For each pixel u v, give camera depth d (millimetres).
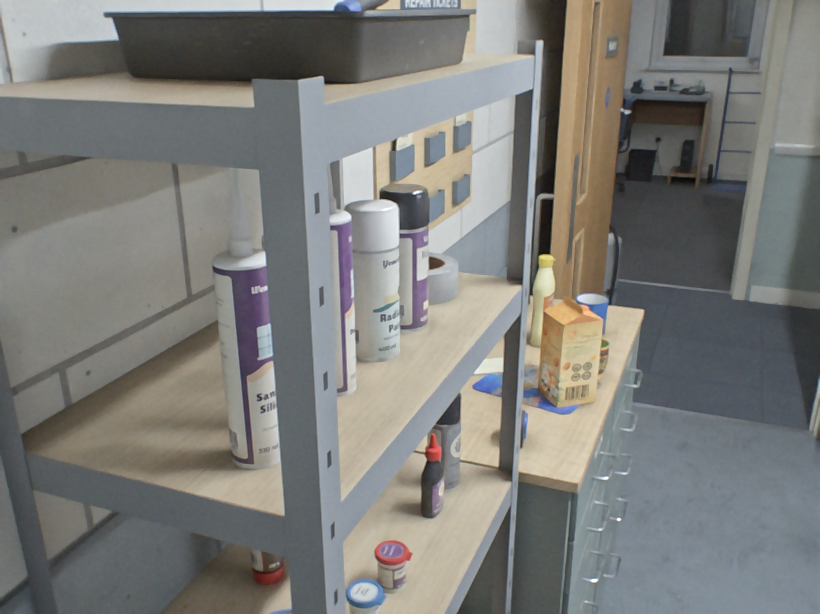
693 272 5266
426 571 1164
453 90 824
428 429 905
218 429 826
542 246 3072
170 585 1102
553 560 1498
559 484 1428
